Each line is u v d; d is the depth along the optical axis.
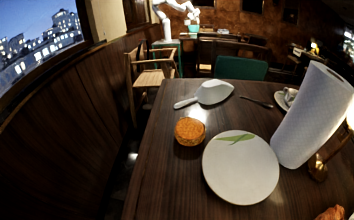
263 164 0.234
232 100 0.431
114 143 0.978
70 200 0.434
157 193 0.223
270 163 0.231
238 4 1.918
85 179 0.594
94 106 0.740
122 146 1.108
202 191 0.220
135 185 0.236
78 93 0.590
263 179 0.208
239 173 0.231
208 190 0.220
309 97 0.145
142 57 1.162
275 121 0.337
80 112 0.612
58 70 0.430
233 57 0.690
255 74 0.714
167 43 1.478
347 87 0.075
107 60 0.845
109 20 0.786
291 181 0.192
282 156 0.224
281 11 1.726
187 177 0.246
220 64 0.735
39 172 0.302
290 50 2.004
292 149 0.196
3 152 0.148
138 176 0.252
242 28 2.273
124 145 1.148
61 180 0.416
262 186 0.197
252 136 0.291
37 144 0.321
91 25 0.647
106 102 0.876
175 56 2.931
